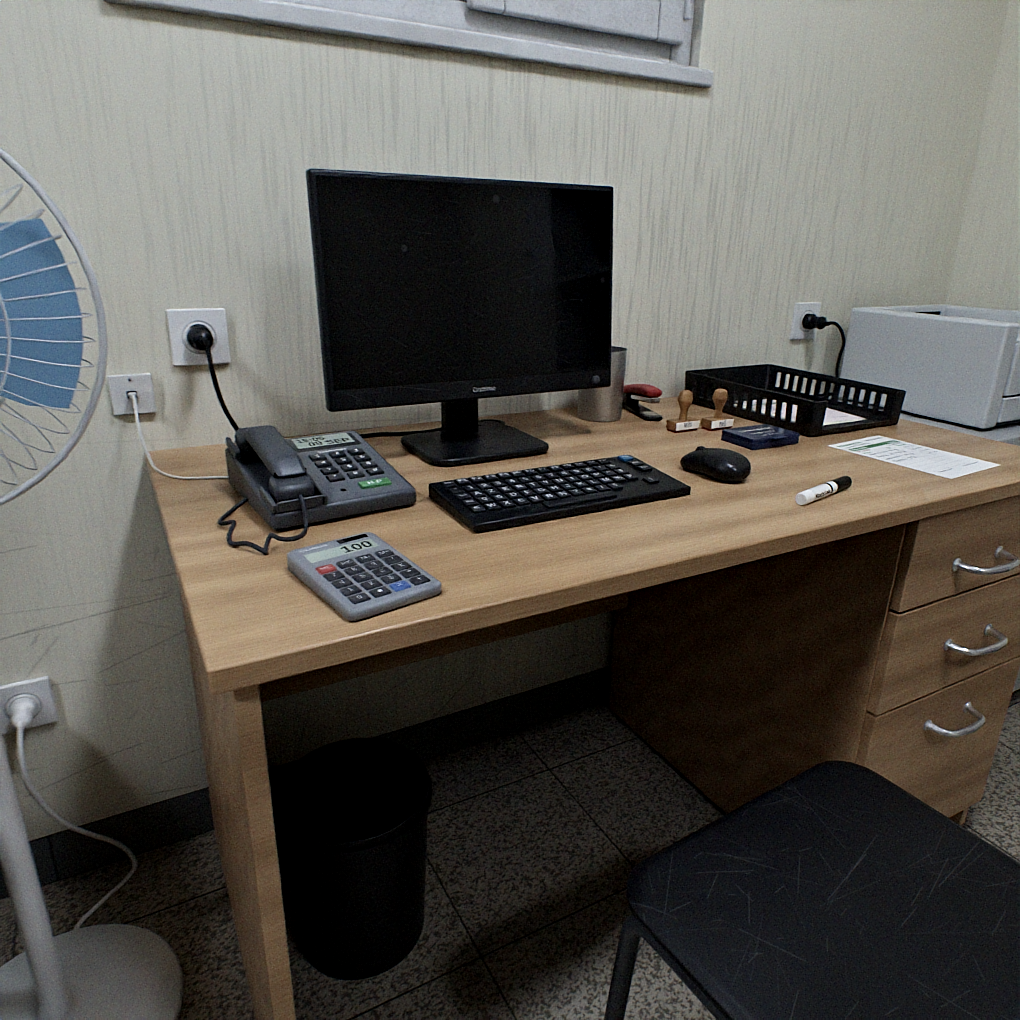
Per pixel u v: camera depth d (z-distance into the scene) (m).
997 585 1.191
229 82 1.064
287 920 1.243
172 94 1.036
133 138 1.031
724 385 1.476
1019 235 1.825
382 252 1.026
